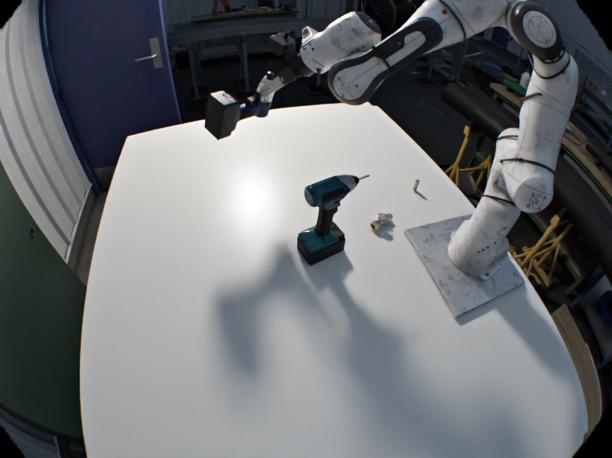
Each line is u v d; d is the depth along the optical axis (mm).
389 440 483
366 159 1118
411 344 630
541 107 399
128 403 508
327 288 735
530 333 620
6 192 663
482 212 641
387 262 791
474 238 685
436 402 531
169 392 540
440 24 399
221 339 635
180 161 1097
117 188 990
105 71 1477
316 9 5167
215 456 455
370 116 1379
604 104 3866
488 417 487
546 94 376
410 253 813
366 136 1240
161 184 1002
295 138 1210
